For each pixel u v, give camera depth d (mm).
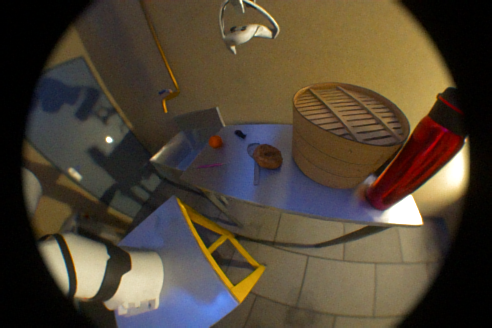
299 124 200
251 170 337
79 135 573
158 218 301
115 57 414
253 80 394
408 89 153
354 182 189
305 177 275
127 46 348
